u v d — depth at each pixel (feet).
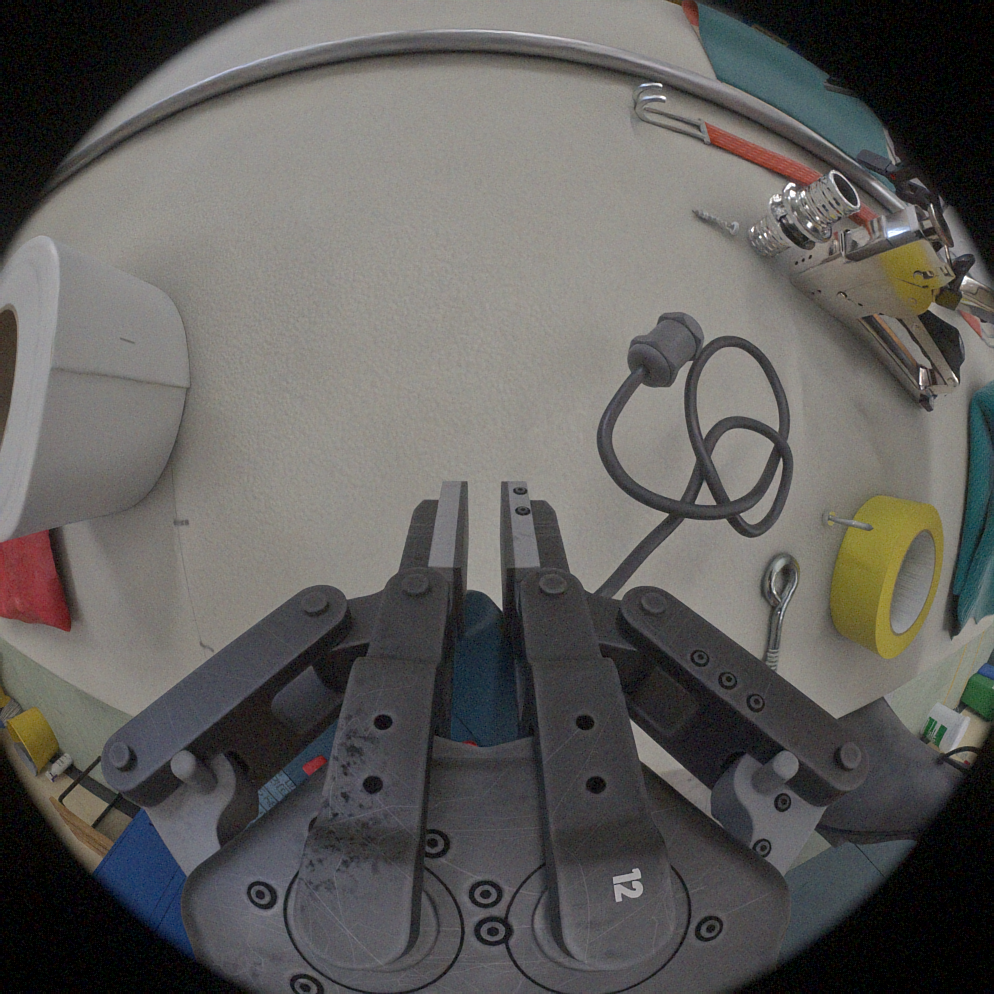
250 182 0.546
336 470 0.636
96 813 2.712
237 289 0.581
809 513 0.695
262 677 0.178
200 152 0.514
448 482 0.356
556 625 0.219
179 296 0.570
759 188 0.597
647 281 0.621
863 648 0.766
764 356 0.502
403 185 0.575
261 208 0.559
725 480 0.673
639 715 0.233
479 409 0.636
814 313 0.641
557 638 0.212
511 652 0.311
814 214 0.415
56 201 0.448
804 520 0.696
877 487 0.703
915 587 0.630
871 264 0.409
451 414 0.635
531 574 0.255
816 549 0.708
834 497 0.696
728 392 0.653
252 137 0.524
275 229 0.570
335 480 0.637
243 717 0.167
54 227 0.471
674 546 0.683
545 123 0.565
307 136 0.539
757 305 0.634
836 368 0.659
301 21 0.443
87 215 0.491
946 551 0.766
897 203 0.538
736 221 0.609
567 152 0.578
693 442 0.445
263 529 0.640
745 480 0.676
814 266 0.539
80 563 0.620
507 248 0.603
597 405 0.645
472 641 0.310
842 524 0.644
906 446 0.698
